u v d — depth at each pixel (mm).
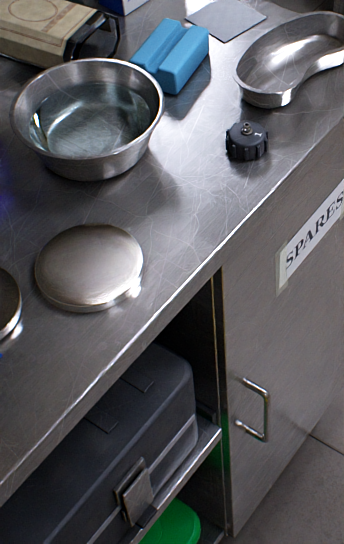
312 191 1059
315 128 993
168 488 1080
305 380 1383
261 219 928
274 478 1475
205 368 1087
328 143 1003
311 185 1047
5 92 1018
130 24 1114
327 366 1462
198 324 1026
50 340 790
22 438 723
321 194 1090
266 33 1054
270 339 1154
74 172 894
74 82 970
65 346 786
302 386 1383
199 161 951
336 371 1529
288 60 1068
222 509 1358
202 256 862
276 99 994
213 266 873
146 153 957
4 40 1019
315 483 1600
